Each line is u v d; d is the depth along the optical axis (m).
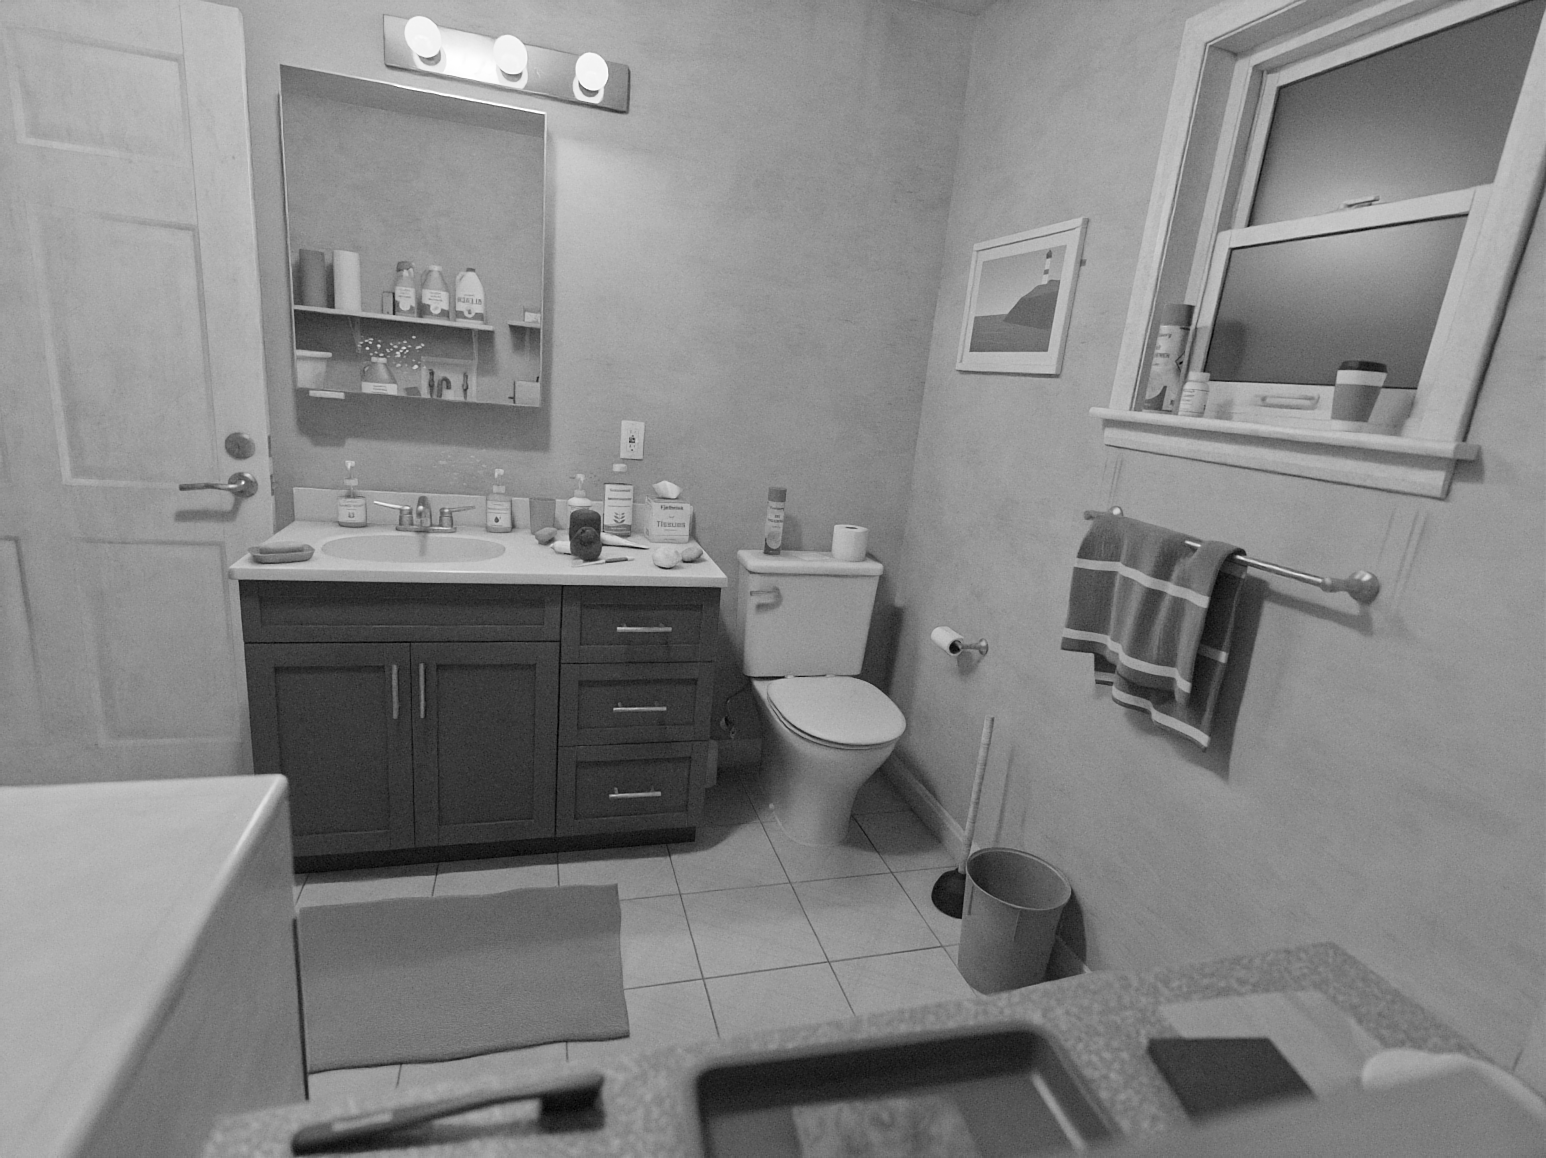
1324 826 1.293
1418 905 1.155
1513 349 1.054
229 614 2.098
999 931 1.786
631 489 2.338
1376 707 1.217
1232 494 1.472
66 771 2.086
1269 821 1.388
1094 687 1.822
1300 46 1.435
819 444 2.585
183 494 1.993
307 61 1.942
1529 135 1.028
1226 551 1.382
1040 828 2.005
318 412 2.153
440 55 1.996
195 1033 0.491
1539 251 1.028
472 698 1.961
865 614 2.572
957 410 2.429
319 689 1.852
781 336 2.454
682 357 2.387
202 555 2.045
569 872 2.143
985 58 2.309
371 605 1.834
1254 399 1.522
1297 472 1.337
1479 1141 0.177
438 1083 0.495
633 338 2.332
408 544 2.154
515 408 2.292
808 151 2.329
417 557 2.167
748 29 2.197
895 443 2.660
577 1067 0.516
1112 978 0.645
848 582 2.519
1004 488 2.182
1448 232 1.269
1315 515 1.316
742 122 2.257
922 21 2.320
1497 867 1.062
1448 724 1.121
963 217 2.414
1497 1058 1.058
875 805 2.642
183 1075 0.475
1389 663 1.199
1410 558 1.173
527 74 2.060
